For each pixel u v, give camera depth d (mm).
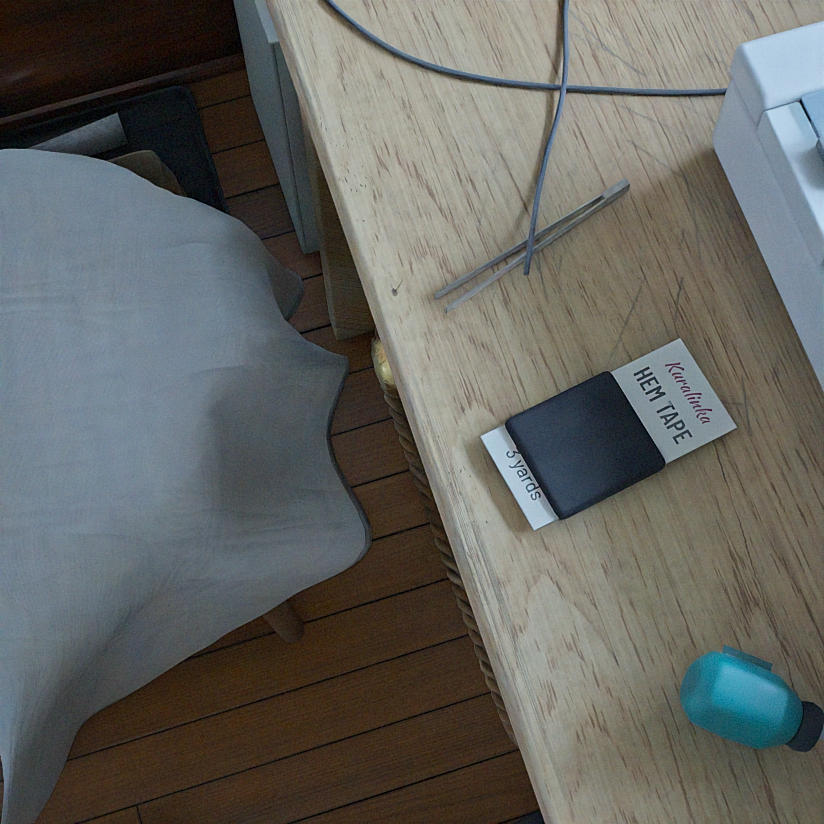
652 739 655
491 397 713
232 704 1419
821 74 675
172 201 1082
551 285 733
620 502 694
